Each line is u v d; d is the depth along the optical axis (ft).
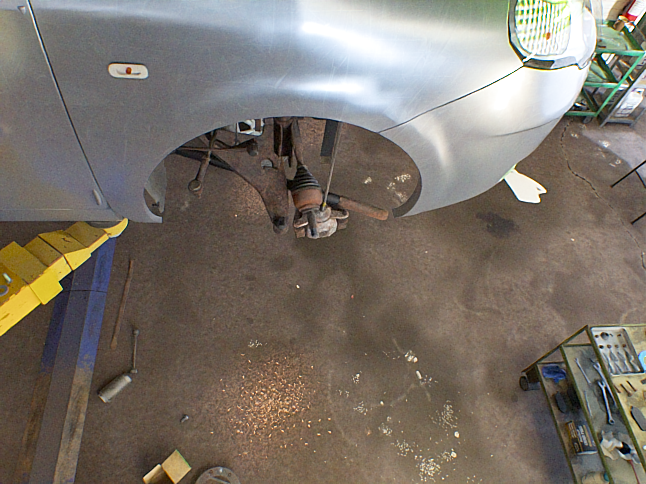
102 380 9.309
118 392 9.070
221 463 8.790
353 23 2.784
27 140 3.150
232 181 12.503
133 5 2.537
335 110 3.143
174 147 3.275
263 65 2.855
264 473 8.796
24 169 3.384
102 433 8.794
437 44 2.997
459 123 3.493
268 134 5.190
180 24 2.625
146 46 2.698
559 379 9.576
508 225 12.970
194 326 10.172
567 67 3.562
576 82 3.823
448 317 11.140
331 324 10.634
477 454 9.509
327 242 11.845
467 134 3.622
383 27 2.846
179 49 2.728
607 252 12.924
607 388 8.575
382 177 13.316
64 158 3.325
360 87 3.063
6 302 3.797
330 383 9.894
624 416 7.373
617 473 7.769
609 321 11.695
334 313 10.794
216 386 9.544
